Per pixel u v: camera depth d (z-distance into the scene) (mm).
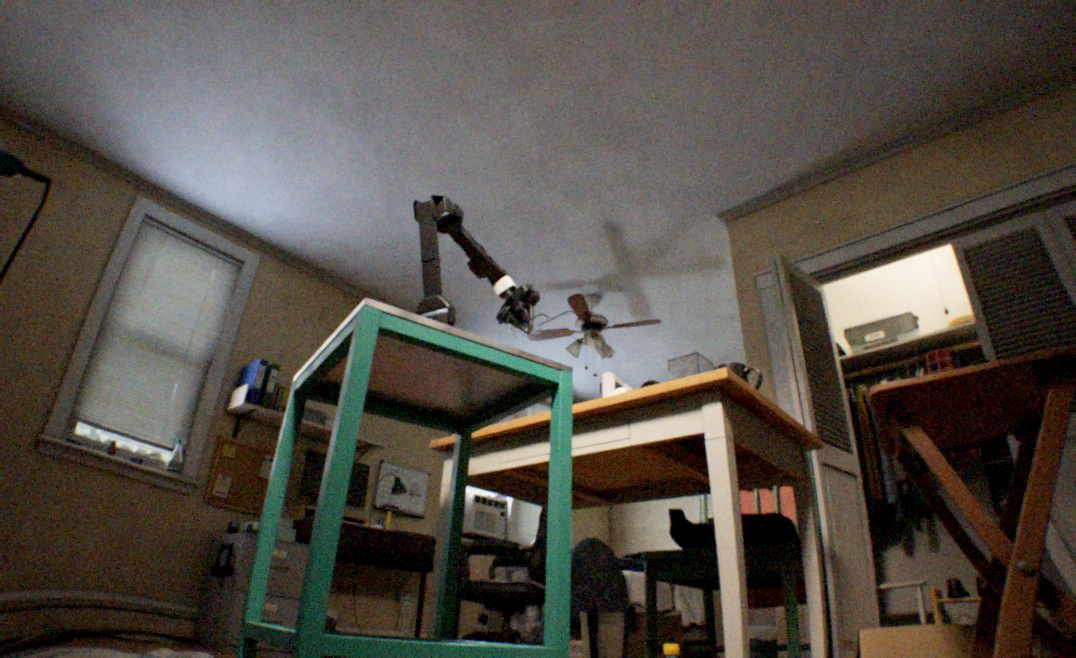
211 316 3815
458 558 1430
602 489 1939
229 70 2865
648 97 2936
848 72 2715
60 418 2915
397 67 2842
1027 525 874
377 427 4526
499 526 5041
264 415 3723
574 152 3288
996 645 839
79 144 3311
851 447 2720
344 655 815
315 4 2541
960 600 2361
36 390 2874
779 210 3471
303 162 3454
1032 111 2660
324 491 892
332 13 2584
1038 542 860
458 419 1577
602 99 2960
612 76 2836
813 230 3272
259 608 1143
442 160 3389
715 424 1223
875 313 3624
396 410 1481
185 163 3480
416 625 4168
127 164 3480
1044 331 2324
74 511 2855
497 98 2983
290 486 3876
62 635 2493
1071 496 2088
